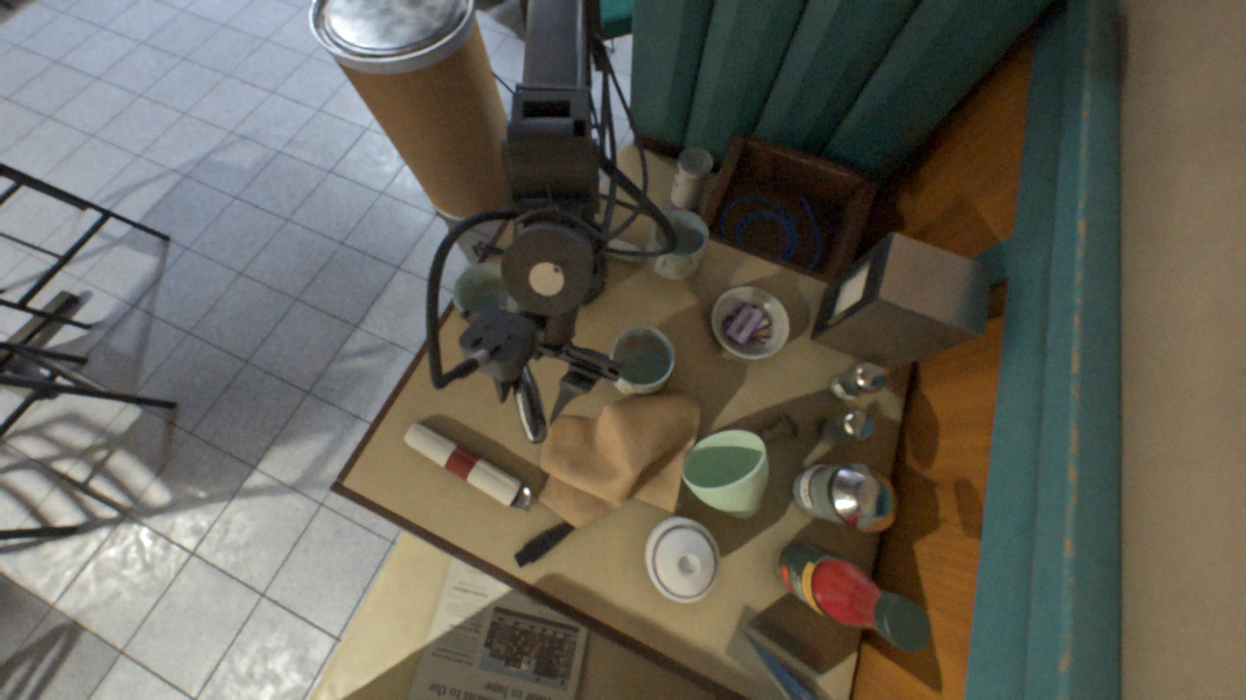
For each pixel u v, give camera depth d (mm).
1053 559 304
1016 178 561
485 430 563
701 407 578
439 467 545
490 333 289
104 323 1401
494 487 517
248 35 1919
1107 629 279
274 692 1051
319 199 1595
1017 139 593
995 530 377
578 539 517
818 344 614
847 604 368
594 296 632
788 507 533
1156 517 287
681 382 591
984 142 674
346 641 720
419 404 575
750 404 581
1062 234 415
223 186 1611
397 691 687
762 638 482
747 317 604
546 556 510
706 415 574
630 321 623
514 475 543
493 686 685
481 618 719
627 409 499
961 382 506
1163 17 449
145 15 1959
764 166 905
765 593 499
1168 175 375
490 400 578
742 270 657
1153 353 330
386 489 535
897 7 645
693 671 471
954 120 810
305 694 1050
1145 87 436
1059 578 295
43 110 1739
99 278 1462
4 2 1937
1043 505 326
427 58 976
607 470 507
